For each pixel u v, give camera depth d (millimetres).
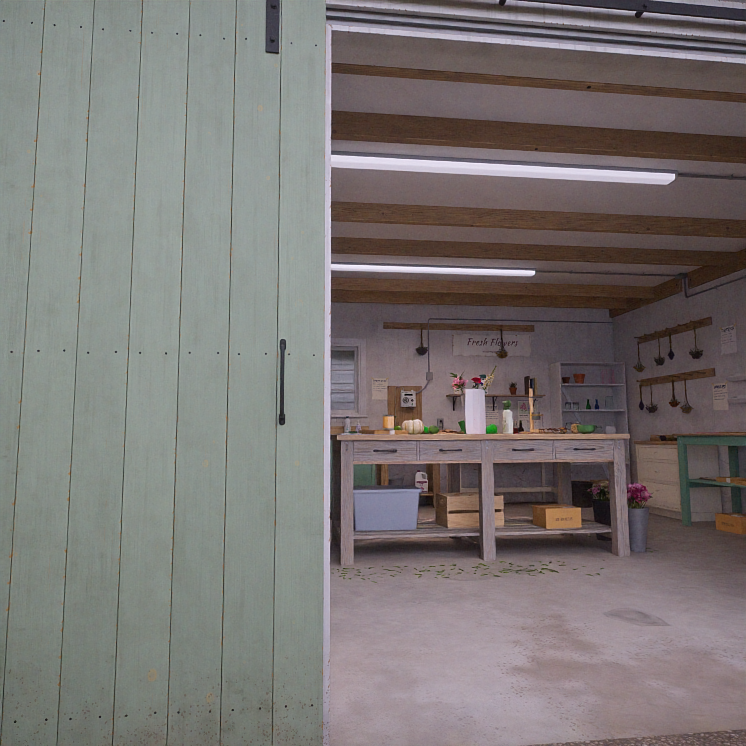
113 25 1671
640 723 1791
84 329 1571
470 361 7742
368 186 4183
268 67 1715
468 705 1914
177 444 1568
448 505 4430
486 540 4116
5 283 1558
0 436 1516
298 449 1606
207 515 1558
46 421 1534
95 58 1654
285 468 1596
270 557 1566
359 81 2939
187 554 1541
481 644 2469
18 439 1522
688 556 4220
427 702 1937
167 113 1663
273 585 1560
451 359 7713
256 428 1598
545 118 3291
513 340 7833
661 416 6945
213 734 1502
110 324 1580
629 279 6733
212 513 1560
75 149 1619
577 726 1774
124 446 1553
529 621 2770
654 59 1976
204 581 1539
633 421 7522
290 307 1646
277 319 1651
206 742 1498
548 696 1977
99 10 1670
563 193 4318
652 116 3275
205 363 1600
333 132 3184
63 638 1483
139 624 1508
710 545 4631
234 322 1622
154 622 1513
